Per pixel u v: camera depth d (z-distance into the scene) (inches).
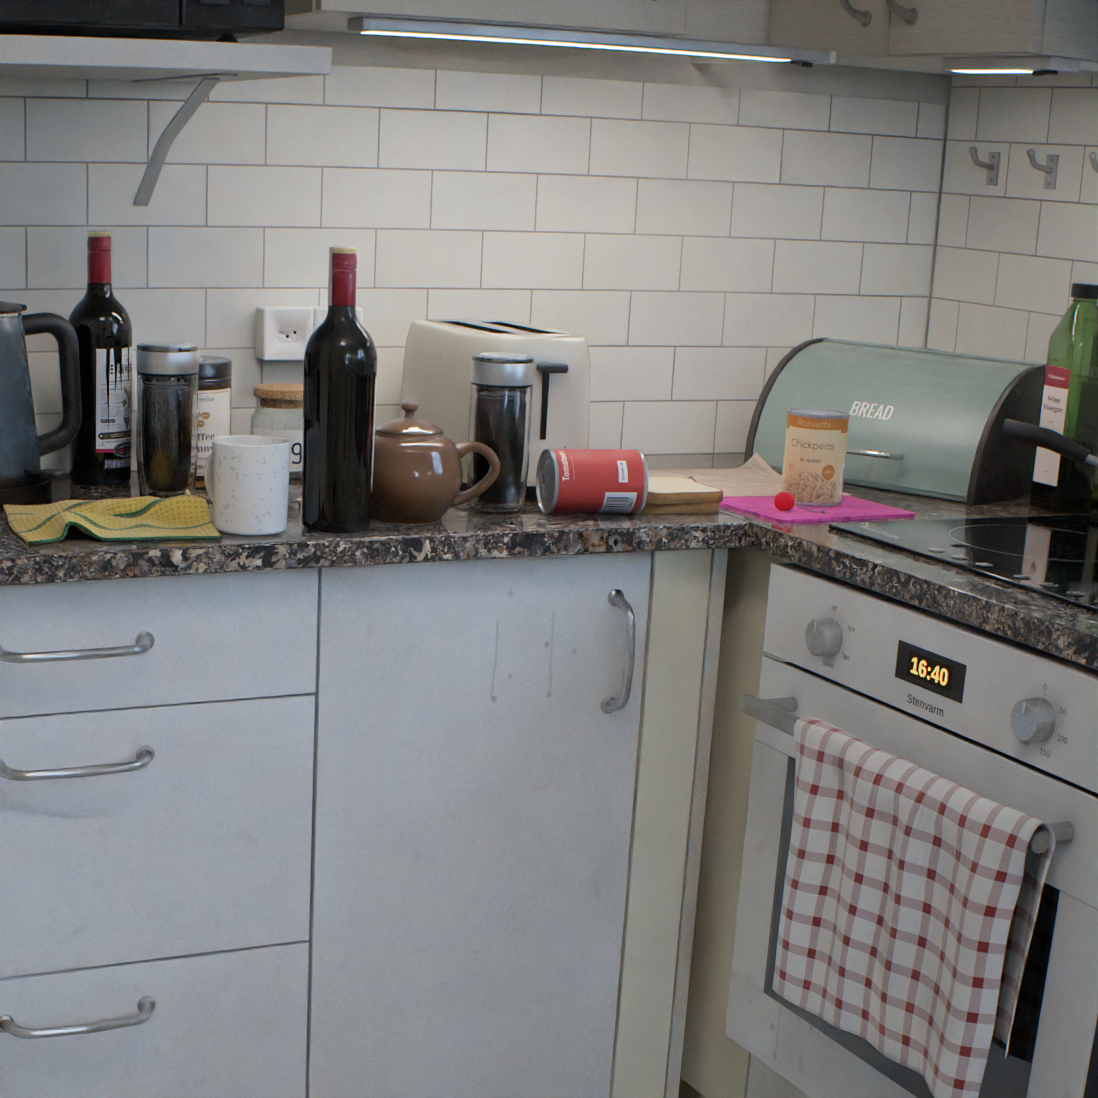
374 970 91.55
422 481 84.62
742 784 95.37
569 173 101.58
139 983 87.20
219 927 87.81
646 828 94.75
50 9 75.72
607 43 88.31
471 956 93.32
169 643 82.64
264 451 81.12
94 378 91.60
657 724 93.08
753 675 93.50
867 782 78.88
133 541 80.69
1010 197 105.11
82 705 82.07
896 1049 79.29
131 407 93.48
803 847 83.26
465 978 93.59
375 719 87.41
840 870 81.71
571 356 91.65
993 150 105.84
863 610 82.45
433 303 101.13
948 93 108.82
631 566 89.80
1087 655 70.56
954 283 110.28
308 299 98.58
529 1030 95.97
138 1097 89.02
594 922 95.36
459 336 92.23
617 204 103.16
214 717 84.48
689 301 106.59
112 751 83.23
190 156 94.02
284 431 94.90
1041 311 104.07
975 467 96.01
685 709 93.41
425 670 87.56
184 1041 88.99
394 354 101.24
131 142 92.75
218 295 96.79
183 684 83.46
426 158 98.46
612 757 92.72
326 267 98.38
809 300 109.38
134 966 86.84
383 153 97.54
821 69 105.38
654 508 90.50
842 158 107.27
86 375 91.61
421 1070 94.34
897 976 78.52
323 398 81.54
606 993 97.00
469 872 91.78
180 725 84.01
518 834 92.13
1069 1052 73.47
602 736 92.14
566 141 100.94
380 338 100.68
